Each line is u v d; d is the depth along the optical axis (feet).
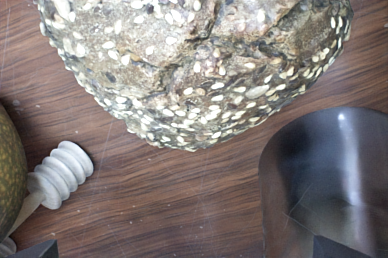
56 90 1.178
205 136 1.068
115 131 1.228
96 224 1.371
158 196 1.321
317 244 0.535
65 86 1.172
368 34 1.096
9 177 1.006
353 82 1.152
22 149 1.065
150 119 1.050
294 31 0.963
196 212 1.343
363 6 1.067
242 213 1.342
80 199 1.331
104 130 1.227
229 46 0.963
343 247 0.514
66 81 1.166
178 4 0.935
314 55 0.996
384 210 1.039
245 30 0.944
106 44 0.990
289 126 1.199
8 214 1.013
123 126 1.221
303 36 0.978
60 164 1.194
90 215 1.356
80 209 1.347
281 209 1.115
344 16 1.015
